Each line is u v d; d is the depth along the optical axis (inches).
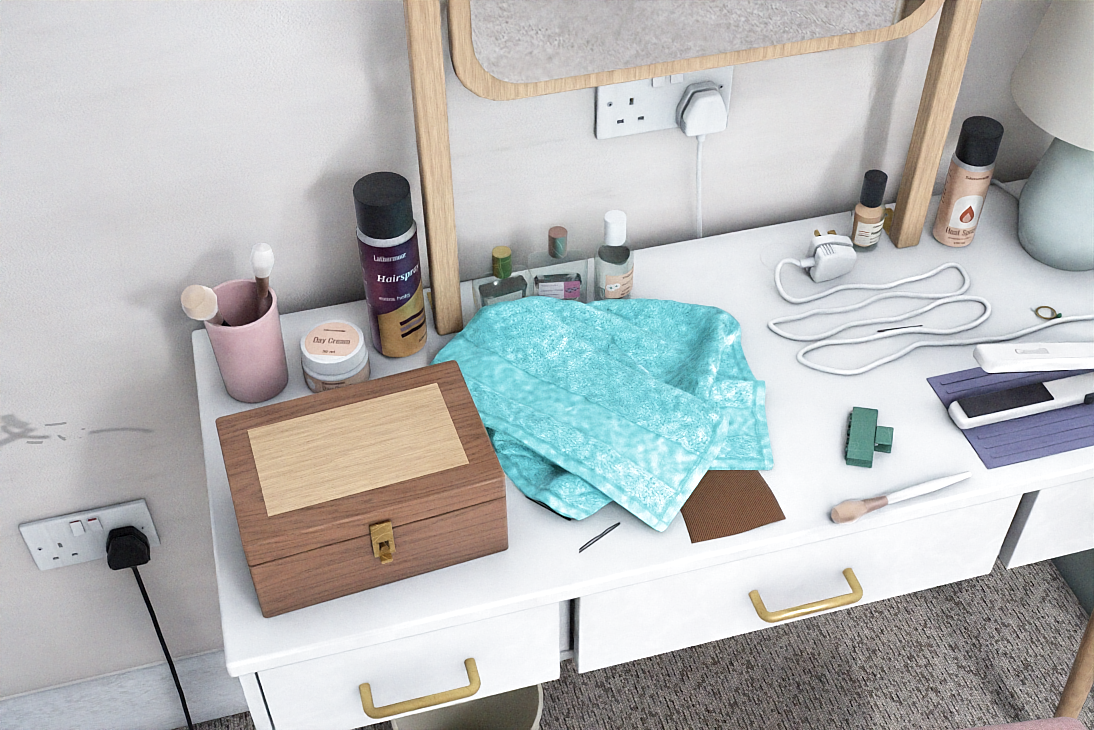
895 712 72.62
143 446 57.10
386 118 48.56
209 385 49.88
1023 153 59.11
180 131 46.60
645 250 55.57
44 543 59.23
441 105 44.08
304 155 48.73
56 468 56.62
